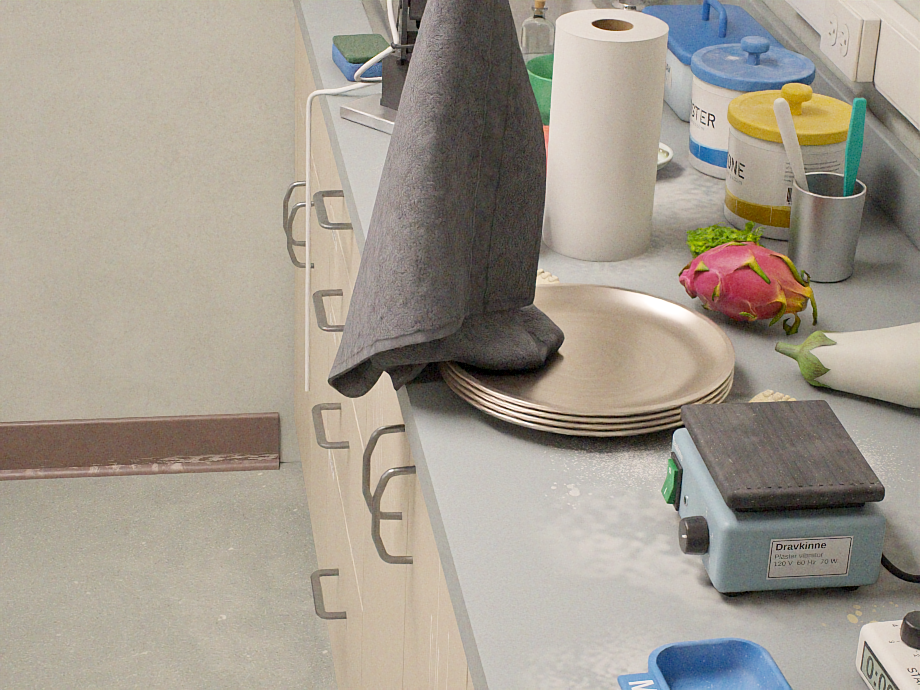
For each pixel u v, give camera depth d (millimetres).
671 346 1803
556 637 1424
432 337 1673
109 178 3200
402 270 1671
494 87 1671
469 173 1690
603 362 1769
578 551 1530
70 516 3283
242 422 3414
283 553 3206
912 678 1321
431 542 1729
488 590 1476
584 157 1988
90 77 3124
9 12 3061
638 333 1825
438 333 1675
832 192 2030
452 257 1681
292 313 3350
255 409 3418
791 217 2006
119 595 3079
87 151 3175
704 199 2199
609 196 2002
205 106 3172
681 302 1951
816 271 1999
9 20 3066
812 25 2375
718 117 2223
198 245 3272
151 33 3108
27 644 2953
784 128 1963
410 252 1666
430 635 1754
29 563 3151
